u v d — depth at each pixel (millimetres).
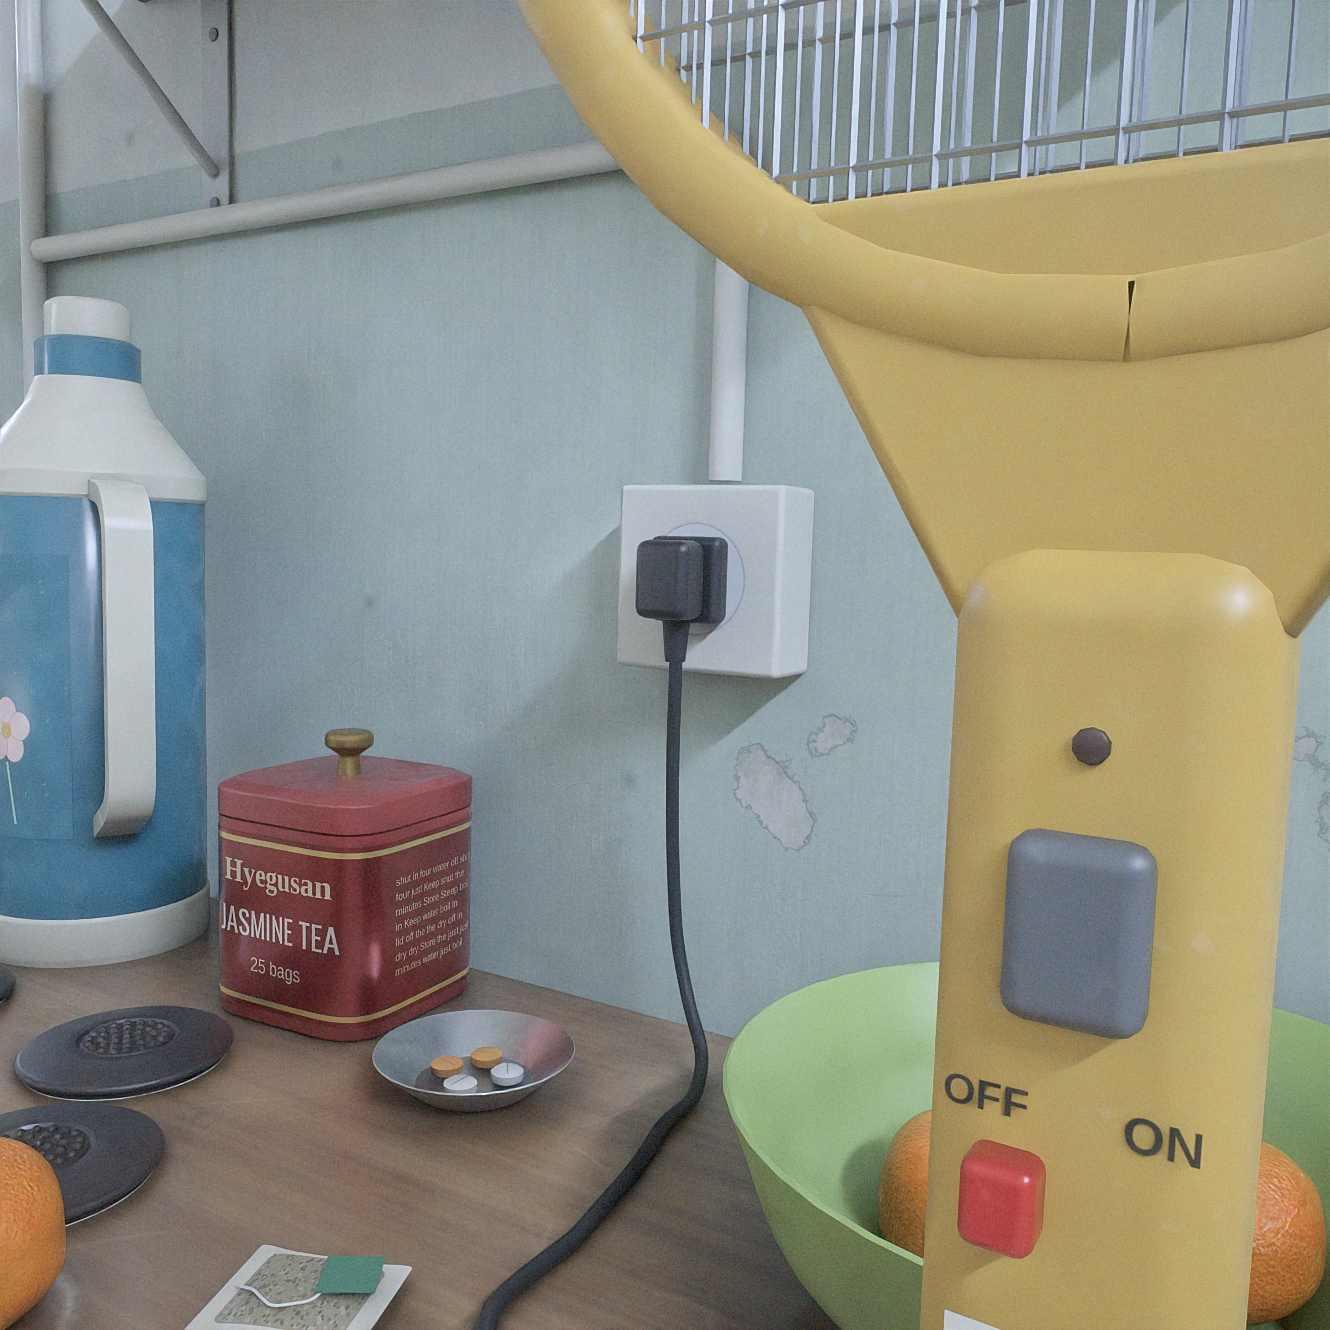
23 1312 342
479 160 604
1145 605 131
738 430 543
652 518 543
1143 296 133
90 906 640
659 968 599
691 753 581
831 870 546
